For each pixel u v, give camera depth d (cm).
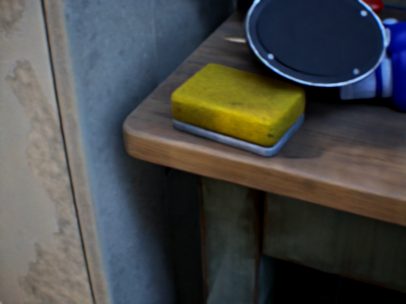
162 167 75.9
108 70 60.6
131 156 62.0
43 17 54.0
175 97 58.3
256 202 63.9
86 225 65.9
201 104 57.1
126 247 71.8
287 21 56.5
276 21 56.4
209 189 65.6
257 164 56.0
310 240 63.9
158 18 71.0
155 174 74.6
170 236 87.1
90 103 59.0
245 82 59.6
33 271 74.7
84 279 71.1
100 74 59.5
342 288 145.3
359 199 53.3
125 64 63.1
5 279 78.6
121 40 61.5
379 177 53.6
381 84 60.2
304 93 58.6
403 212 52.1
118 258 70.6
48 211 67.4
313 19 56.8
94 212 64.4
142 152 60.8
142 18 64.1
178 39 76.6
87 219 65.3
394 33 58.6
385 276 62.3
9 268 76.8
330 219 61.4
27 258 73.8
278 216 64.0
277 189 56.4
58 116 59.3
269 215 64.4
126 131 60.7
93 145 61.0
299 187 55.3
